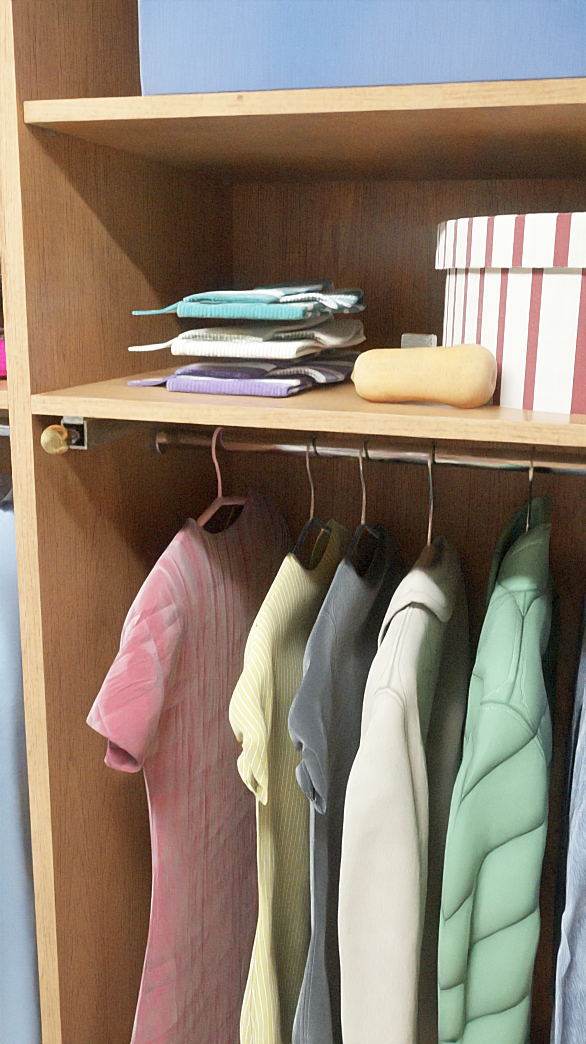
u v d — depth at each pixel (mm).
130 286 1120
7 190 894
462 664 1300
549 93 755
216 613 1160
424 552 1130
